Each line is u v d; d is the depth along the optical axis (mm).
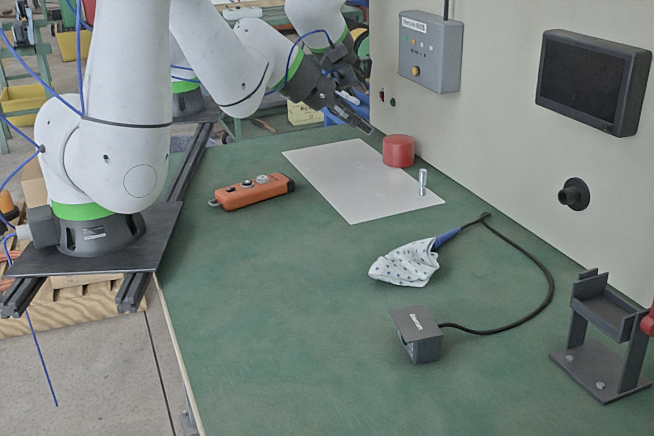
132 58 789
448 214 1198
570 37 890
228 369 822
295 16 1278
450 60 1201
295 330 892
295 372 813
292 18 1289
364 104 2936
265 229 1169
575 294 769
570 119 970
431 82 1244
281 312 932
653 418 720
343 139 1588
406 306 935
